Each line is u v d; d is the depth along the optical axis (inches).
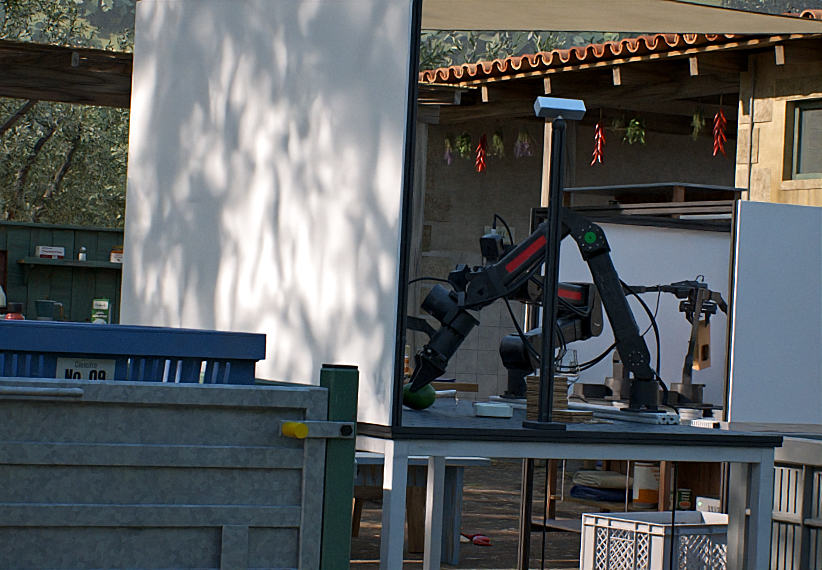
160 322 196.76
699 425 328.63
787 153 566.27
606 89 641.44
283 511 132.16
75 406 126.81
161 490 129.14
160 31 200.43
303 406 132.53
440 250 749.45
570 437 164.52
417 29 158.64
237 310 182.10
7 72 563.97
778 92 568.49
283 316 174.20
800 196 558.54
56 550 126.36
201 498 130.24
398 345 158.07
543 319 165.43
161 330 133.07
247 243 181.03
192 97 192.97
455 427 160.42
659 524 296.94
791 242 329.26
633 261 384.64
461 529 427.27
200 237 189.76
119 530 128.02
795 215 329.57
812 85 556.33
